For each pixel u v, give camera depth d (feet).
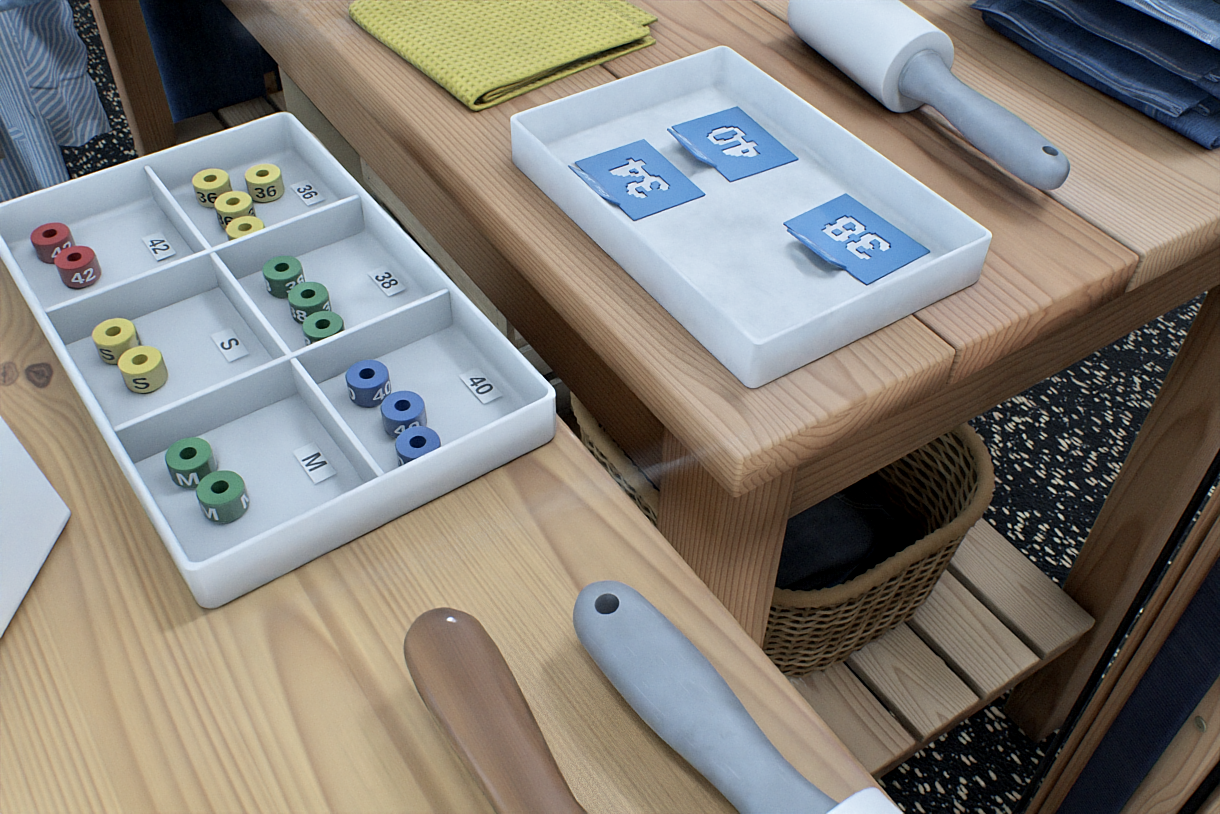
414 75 2.413
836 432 1.812
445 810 1.327
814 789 1.229
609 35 2.465
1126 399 5.998
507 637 1.486
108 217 2.051
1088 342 2.612
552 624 1.500
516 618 1.506
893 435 2.349
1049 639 3.983
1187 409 3.395
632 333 1.883
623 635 1.353
